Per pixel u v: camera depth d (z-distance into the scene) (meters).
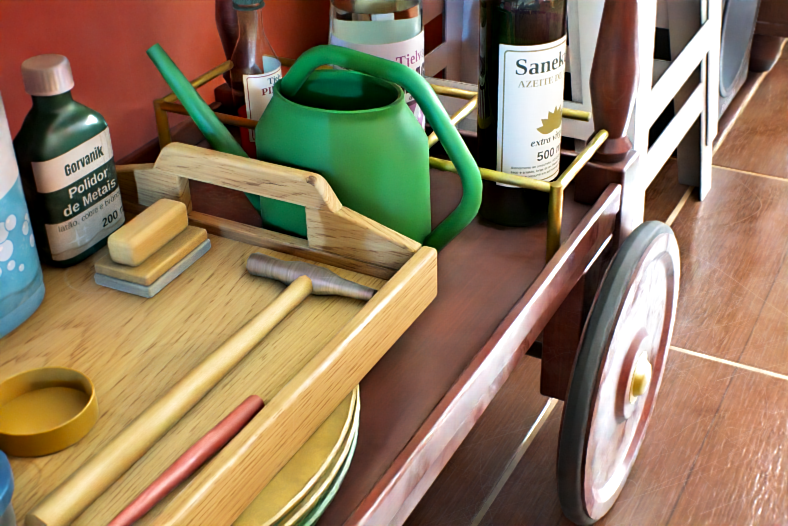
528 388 1.071
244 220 0.857
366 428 0.642
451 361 0.695
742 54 1.547
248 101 0.909
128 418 0.589
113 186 0.736
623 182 0.843
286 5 1.174
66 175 0.693
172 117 1.046
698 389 1.063
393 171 0.709
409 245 0.681
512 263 0.793
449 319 0.735
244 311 0.673
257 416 0.546
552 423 1.026
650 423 1.022
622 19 0.789
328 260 0.716
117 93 0.970
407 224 0.734
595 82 0.818
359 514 0.549
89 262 0.728
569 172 0.774
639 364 0.869
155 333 0.656
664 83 1.111
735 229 1.322
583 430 0.777
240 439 0.532
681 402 1.047
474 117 1.114
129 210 0.785
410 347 0.709
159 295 0.691
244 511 0.542
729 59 1.466
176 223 0.714
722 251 1.280
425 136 0.733
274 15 1.158
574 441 0.780
